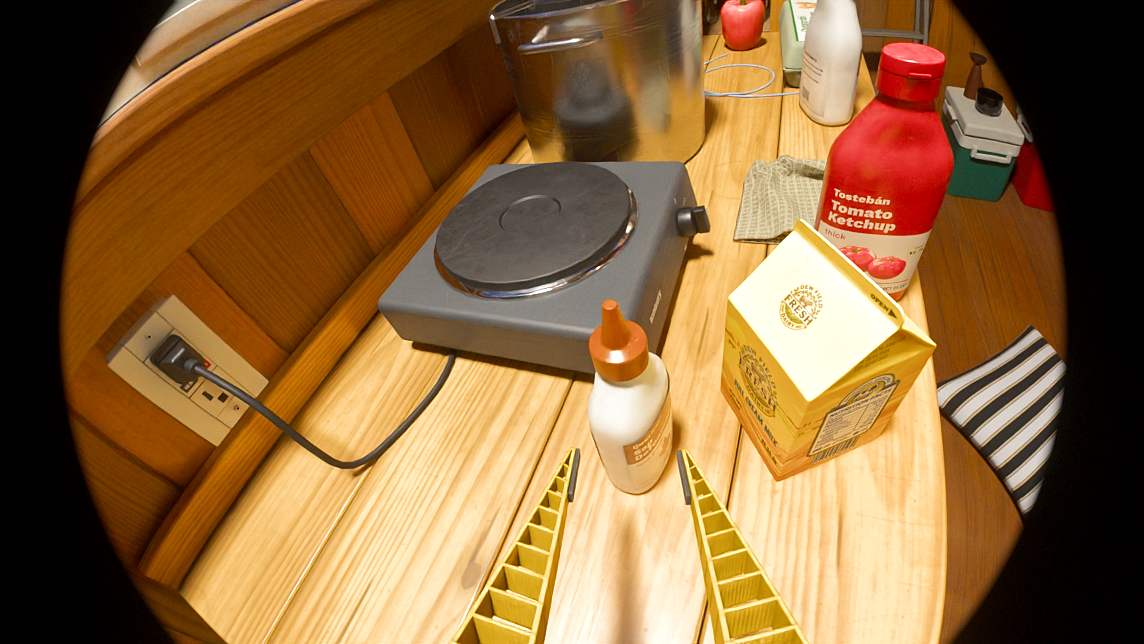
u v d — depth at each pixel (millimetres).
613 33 417
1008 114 1392
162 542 298
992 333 1195
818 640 214
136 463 296
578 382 367
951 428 1055
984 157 1426
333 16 339
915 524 238
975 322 1236
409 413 384
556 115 499
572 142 516
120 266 262
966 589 800
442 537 303
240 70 282
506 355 370
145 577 294
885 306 183
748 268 411
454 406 379
